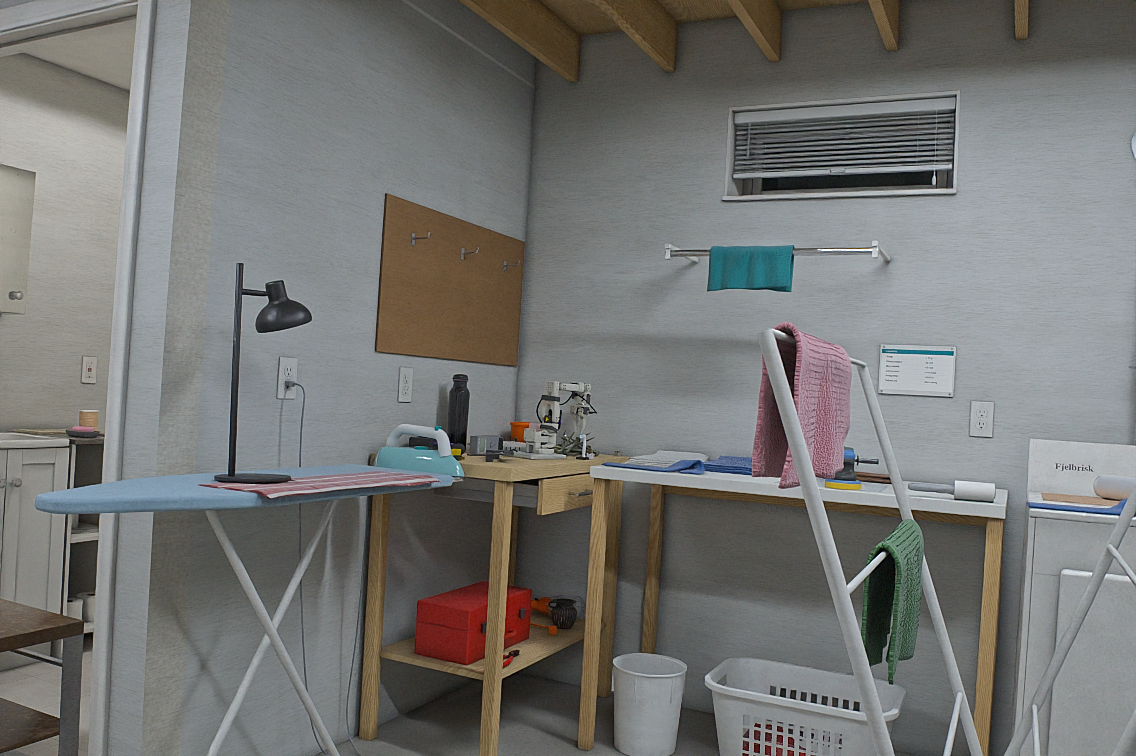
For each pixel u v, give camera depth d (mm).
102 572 2220
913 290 3073
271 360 2500
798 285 3243
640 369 3492
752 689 3064
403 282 3000
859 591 3108
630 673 2863
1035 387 2897
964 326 2998
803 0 3205
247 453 2436
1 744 2234
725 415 3340
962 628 2960
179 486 1934
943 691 2976
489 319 3493
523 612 3084
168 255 2186
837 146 3250
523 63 3651
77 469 3834
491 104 3451
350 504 2827
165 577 2211
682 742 3012
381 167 2885
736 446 3317
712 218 3392
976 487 2436
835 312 3183
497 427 3603
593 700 2906
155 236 2209
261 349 2465
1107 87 2837
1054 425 2868
